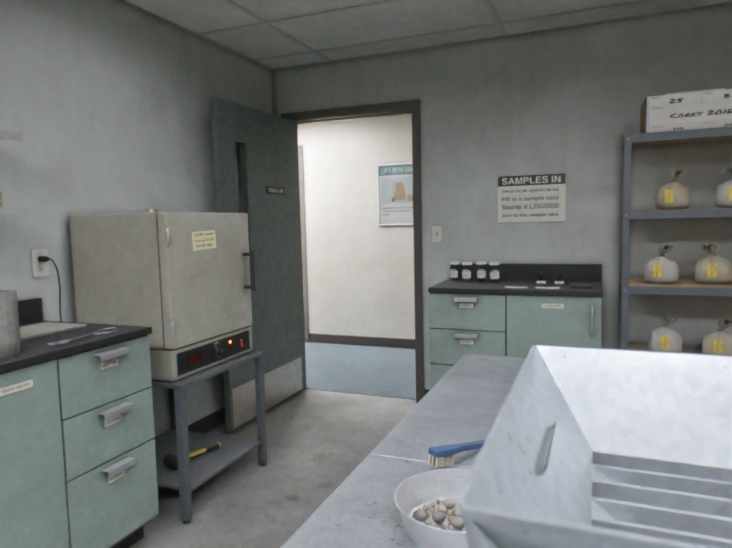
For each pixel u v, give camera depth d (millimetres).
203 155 3539
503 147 3696
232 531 2432
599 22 3406
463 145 3791
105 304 2583
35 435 1838
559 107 3549
